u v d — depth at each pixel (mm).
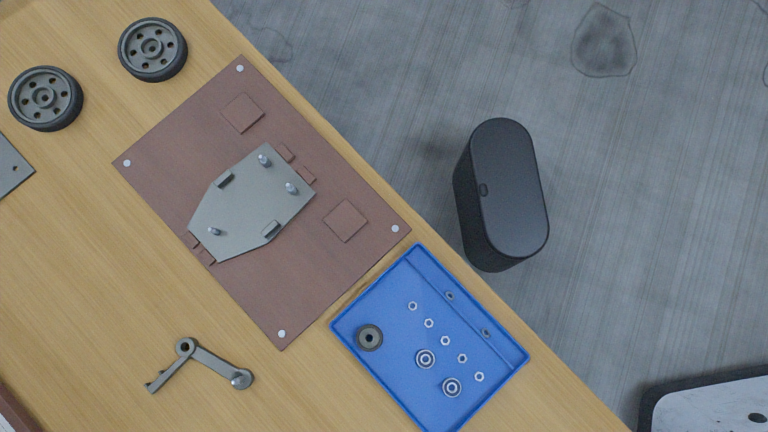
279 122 720
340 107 1574
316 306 679
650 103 1568
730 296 1474
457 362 670
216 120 721
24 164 716
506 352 672
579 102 1570
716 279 1482
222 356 678
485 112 1568
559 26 1610
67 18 756
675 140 1549
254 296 682
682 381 1373
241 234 689
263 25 1619
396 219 697
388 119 1567
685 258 1492
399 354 672
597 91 1575
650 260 1492
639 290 1479
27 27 754
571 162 1540
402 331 677
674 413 1260
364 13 1623
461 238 1506
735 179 1528
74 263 699
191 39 750
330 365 675
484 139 1232
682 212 1514
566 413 663
